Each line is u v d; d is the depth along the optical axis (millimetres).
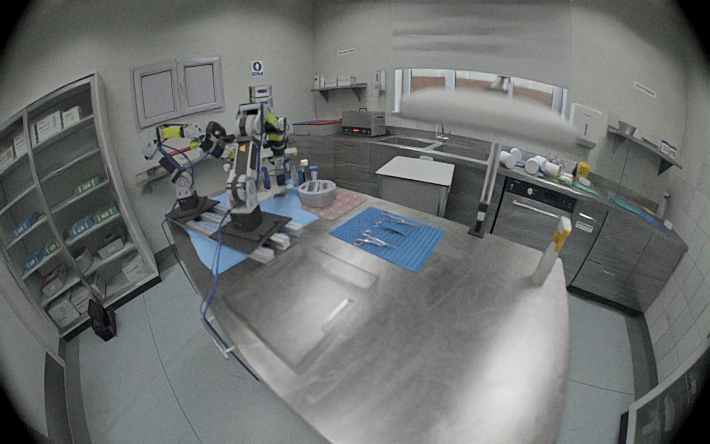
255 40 1907
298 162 2837
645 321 586
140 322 1123
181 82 1471
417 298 451
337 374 309
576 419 436
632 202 909
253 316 409
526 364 269
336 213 789
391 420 235
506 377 260
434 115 152
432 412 238
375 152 2046
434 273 516
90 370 553
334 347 356
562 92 1235
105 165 938
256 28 1835
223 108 1979
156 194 1669
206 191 2148
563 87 1108
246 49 1882
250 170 590
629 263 784
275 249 615
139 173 1455
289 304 444
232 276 511
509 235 1513
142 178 1361
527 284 443
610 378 505
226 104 1997
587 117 1007
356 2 1878
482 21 1281
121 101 1067
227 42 1671
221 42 1620
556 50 986
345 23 2113
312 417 240
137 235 1289
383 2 1719
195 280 486
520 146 1640
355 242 636
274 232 630
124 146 1250
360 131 2280
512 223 1464
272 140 842
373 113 2110
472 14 1295
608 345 720
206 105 1795
